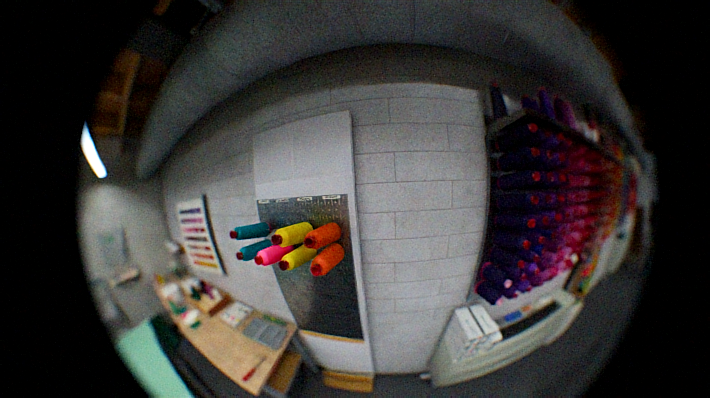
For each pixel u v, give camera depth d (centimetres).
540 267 32.6
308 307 53.9
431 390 50.9
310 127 42.8
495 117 34.0
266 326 59.0
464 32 15.9
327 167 44.5
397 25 18.0
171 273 68.9
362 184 49.1
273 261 35.3
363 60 40.7
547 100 20.2
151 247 52.5
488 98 37.9
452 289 52.4
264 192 48.4
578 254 29.0
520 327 39.5
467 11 10.2
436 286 52.7
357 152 47.3
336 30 19.0
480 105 39.1
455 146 43.4
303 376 65.6
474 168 43.8
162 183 72.1
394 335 60.7
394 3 12.4
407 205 48.5
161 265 61.0
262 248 40.8
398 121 44.2
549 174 23.3
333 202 44.0
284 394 32.7
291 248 44.3
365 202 49.7
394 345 62.7
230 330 47.1
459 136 42.6
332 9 13.4
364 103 44.1
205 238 60.6
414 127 43.9
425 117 42.8
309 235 29.5
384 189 48.4
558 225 30.5
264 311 70.0
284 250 40.7
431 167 45.6
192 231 58.0
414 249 50.8
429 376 58.7
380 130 45.3
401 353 64.2
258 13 9.8
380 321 59.1
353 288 48.9
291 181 46.5
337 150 43.3
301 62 42.5
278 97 46.2
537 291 48.1
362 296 51.5
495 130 35.5
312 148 43.9
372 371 66.4
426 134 43.9
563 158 21.1
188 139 55.9
